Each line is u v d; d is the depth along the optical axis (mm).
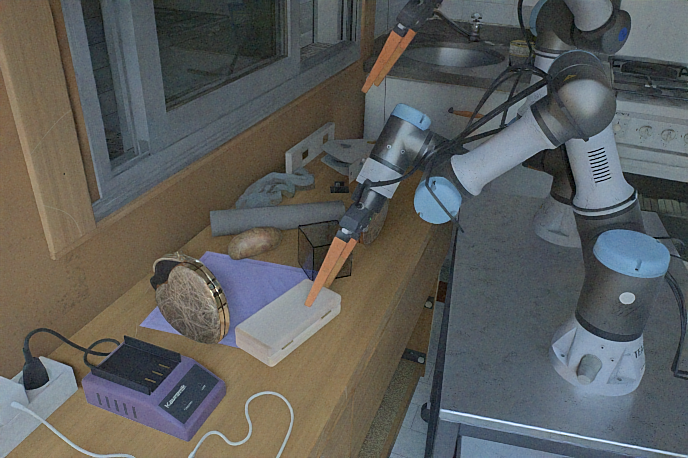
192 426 701
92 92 836
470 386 785
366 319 924
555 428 726
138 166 967
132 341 775
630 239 741
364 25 1840
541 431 726
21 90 714
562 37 1033
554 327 901
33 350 840
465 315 920
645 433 723
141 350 771
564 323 827
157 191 1019
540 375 808
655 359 844
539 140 701
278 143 1463
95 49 1031
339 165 1434
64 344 849
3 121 714
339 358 843
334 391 786
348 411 856
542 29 1058
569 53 772
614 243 731
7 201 744
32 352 839
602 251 725
